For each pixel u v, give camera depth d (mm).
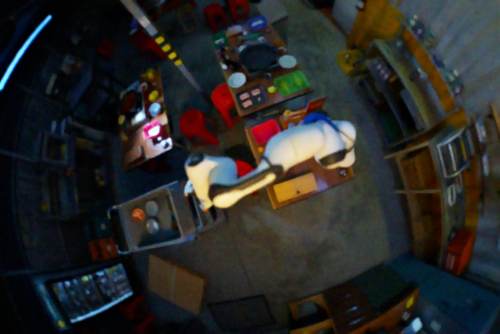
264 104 1270
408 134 1202
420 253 1151
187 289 1798
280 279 1719
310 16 2138
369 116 1773
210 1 2651
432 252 1074
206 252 1930
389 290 924
